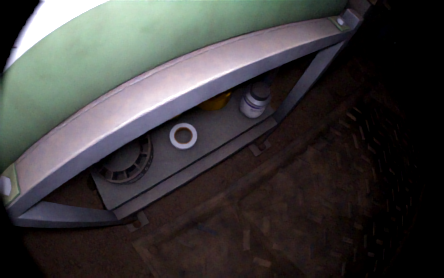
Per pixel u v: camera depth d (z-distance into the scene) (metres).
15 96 0.057
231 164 0.627
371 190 0.639
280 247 0.536
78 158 0.102
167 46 0.109
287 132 0.690
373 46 1.091
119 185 0.371
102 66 0.090
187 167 0.422
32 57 0.052
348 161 0.673
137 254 0.491
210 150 0.420
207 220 0.553
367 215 0.596
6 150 0.071
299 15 0.151
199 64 0.129
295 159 0.647
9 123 0.063
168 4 0.081
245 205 0.583
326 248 0.543
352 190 0.631
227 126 0.444
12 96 0.056
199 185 0.592
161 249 0.505
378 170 0.677
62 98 0.086
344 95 0.804
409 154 0.746
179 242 0.517
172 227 0.534
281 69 0.797
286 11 0.136
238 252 0.525
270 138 0.673
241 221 0.561
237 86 0.487
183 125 0.419
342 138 0.707
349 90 0.824
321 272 0.508
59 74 0.073
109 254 0.475
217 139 0.431
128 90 0.116
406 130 0.808
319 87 0.793
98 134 0.104
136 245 0.496
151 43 0.099
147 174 0.387
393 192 0.643
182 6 0.087
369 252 0.534
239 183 0.600
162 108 0.120
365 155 0.695
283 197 0.600
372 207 0.611
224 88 0.147
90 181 0.551
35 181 0.087
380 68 0.971
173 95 0.118
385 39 1.066
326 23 0.178
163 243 0.512
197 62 0.129
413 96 0.978
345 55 0.713
